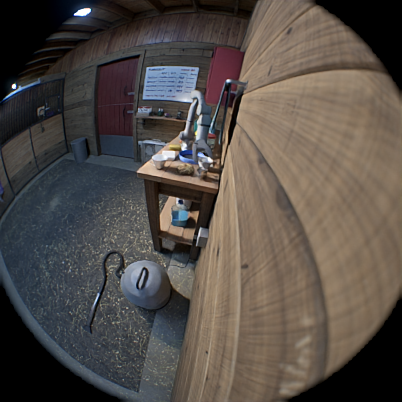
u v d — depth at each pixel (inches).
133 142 92.02
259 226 6.72
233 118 29.23
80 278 30.91
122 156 104.91
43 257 26.83
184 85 66.43
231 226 12.40
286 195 5.11
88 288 29.61
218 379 2.51
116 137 94.46
